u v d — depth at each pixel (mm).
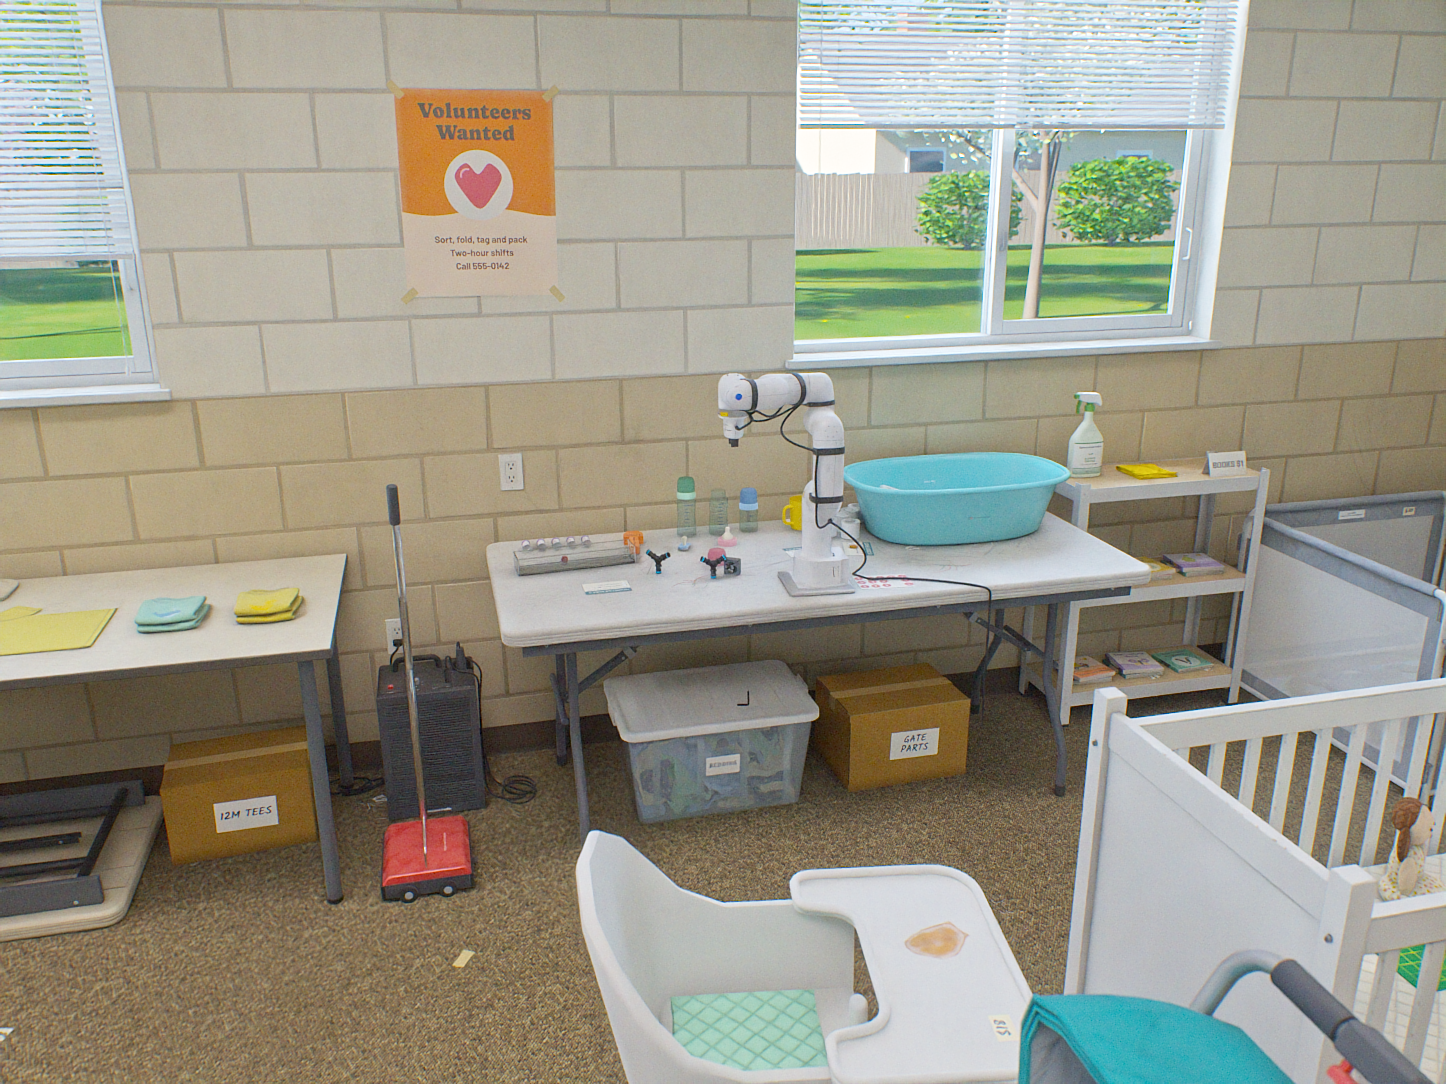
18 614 2997
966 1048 1533
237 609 2922
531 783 3620
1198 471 3927
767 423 3703
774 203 3501
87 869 3004
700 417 3643
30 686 2639
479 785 3454
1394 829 3343
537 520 3614
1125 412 4009
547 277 3401
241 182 3136
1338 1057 1663
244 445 3338
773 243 3536
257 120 3100
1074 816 3423
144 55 2993
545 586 3182
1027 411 3914
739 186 3460
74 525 3290
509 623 2924
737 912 1852
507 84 3223
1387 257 4078
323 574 3291
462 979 2753
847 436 3782
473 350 3413
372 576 3541
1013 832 3343
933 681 3713
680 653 3868
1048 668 3537
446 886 3051
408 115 3183
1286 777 2305
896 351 3796
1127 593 3328
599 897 1619
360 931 2930
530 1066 2484
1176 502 4169
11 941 2902
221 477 3347
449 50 3162
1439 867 2386
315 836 3321
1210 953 1909
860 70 3469
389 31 3113
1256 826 1764
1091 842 2216
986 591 3161
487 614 3665
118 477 3281
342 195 3205
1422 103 3932
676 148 3383
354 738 3680
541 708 3805
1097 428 3833
